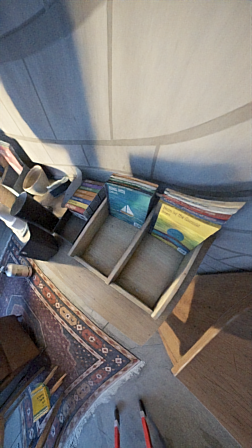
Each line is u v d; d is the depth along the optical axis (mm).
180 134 153
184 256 273
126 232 344
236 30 119
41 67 208
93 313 1119
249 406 215
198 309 344
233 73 126
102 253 367
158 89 144
